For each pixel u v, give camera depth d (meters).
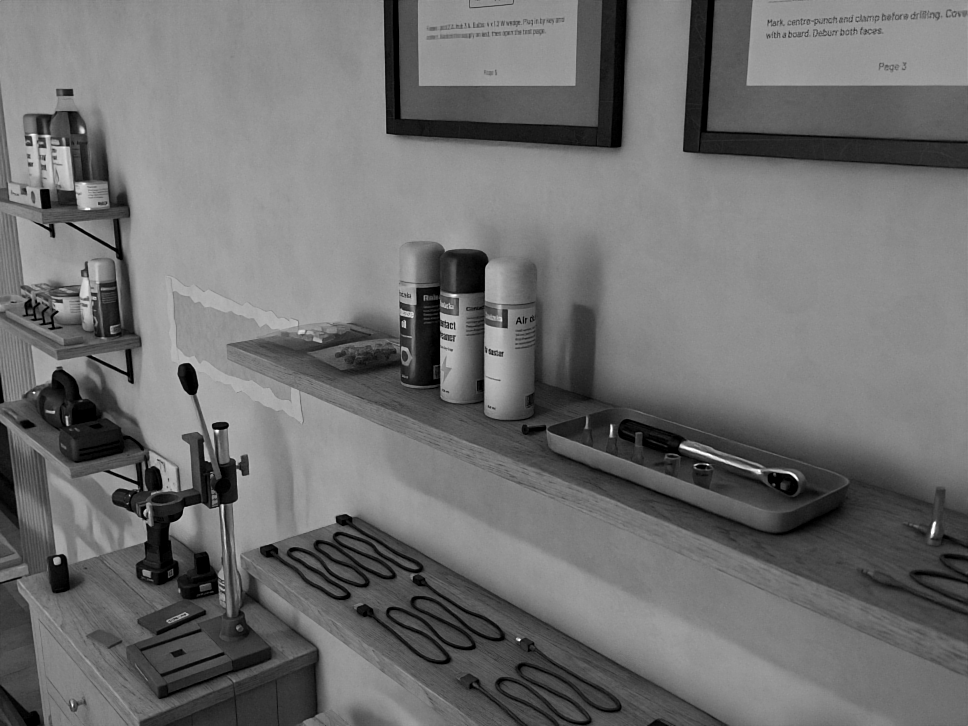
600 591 1.274
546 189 1.225
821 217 0.951
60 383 2.526
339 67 1.517
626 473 0.955
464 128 1.294
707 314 1.072
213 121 1.857
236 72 1.760
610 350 1.189
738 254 1.029
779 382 1.018
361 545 1.595
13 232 3.019
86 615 2.006
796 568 0.789
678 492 0.910
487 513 1.425
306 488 1.824
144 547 2.304
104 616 2.003
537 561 1.359
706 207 1.049
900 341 0.912
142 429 2.403
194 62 1.875
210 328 2.018
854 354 0.949
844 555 0.812
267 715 1.866
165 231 2.105
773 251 0.997
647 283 1.128
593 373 1.217
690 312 1.089
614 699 1.189
